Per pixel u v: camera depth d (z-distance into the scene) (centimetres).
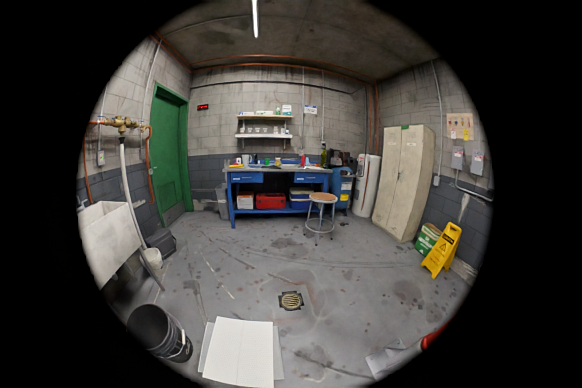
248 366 35.8
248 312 81.6
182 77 145.5
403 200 153.7
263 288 106.6
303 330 68.7
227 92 199.8
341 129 244.8
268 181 257.6
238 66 185.4
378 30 68.9
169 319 38.4
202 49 119.6
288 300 101.2
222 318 64.8
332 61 171.3
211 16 59.7
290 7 62.9
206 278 107.4
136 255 89.9
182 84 153.2
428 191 136.5
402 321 55.7
